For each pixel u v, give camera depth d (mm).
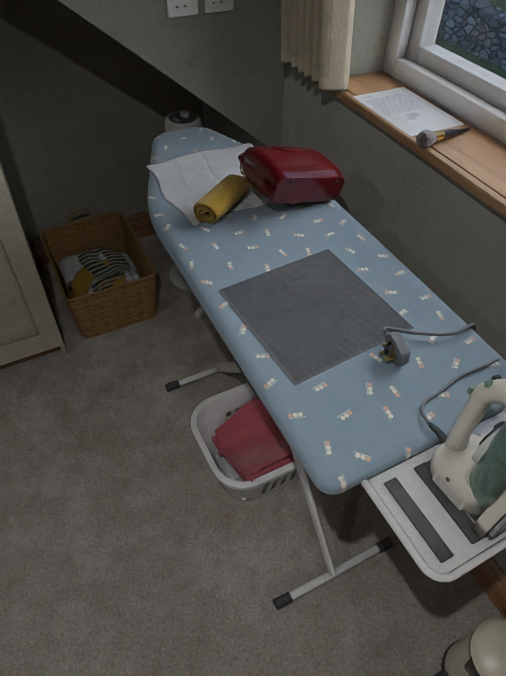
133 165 2336
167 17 1331
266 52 1523
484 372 916
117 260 2291
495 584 1449
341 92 1347
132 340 2144
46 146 2096
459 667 1262
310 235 1170
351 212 1531
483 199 1046
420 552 717
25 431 1839
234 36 1447
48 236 2250
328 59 1274
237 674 1357
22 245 1650
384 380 898
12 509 1644
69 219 2249
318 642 1414
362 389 884
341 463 789
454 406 865
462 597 1501
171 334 2172
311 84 1494
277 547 1590
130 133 2226
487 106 1198
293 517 1657
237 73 1528
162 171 1336
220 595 1492
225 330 969
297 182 1137
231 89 1555
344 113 1402
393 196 1336
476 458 701
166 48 1384
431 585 1523
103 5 1243
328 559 1493
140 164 2349
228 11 1391
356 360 926
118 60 1997
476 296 1188
